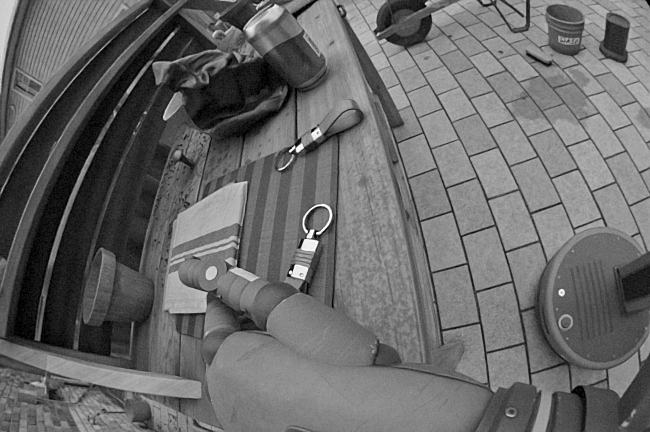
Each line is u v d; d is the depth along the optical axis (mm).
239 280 107
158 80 276
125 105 536
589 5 757
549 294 568
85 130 430
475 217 980
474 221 978
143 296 364
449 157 1137
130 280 352
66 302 332
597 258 498
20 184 287
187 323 301
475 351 802
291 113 340
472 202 1008
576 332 476
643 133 538
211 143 457
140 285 366
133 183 529
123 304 330
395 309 176
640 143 549
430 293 741
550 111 881
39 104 293
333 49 353
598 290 470
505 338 755
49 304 301
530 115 943
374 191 222
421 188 1170
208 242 317
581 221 701
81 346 330
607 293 446
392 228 200
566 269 555
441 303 946
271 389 68
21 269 225
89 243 406
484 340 801
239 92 344
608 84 682
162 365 311
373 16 1984
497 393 54
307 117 315
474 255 935
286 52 278
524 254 816
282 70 305
